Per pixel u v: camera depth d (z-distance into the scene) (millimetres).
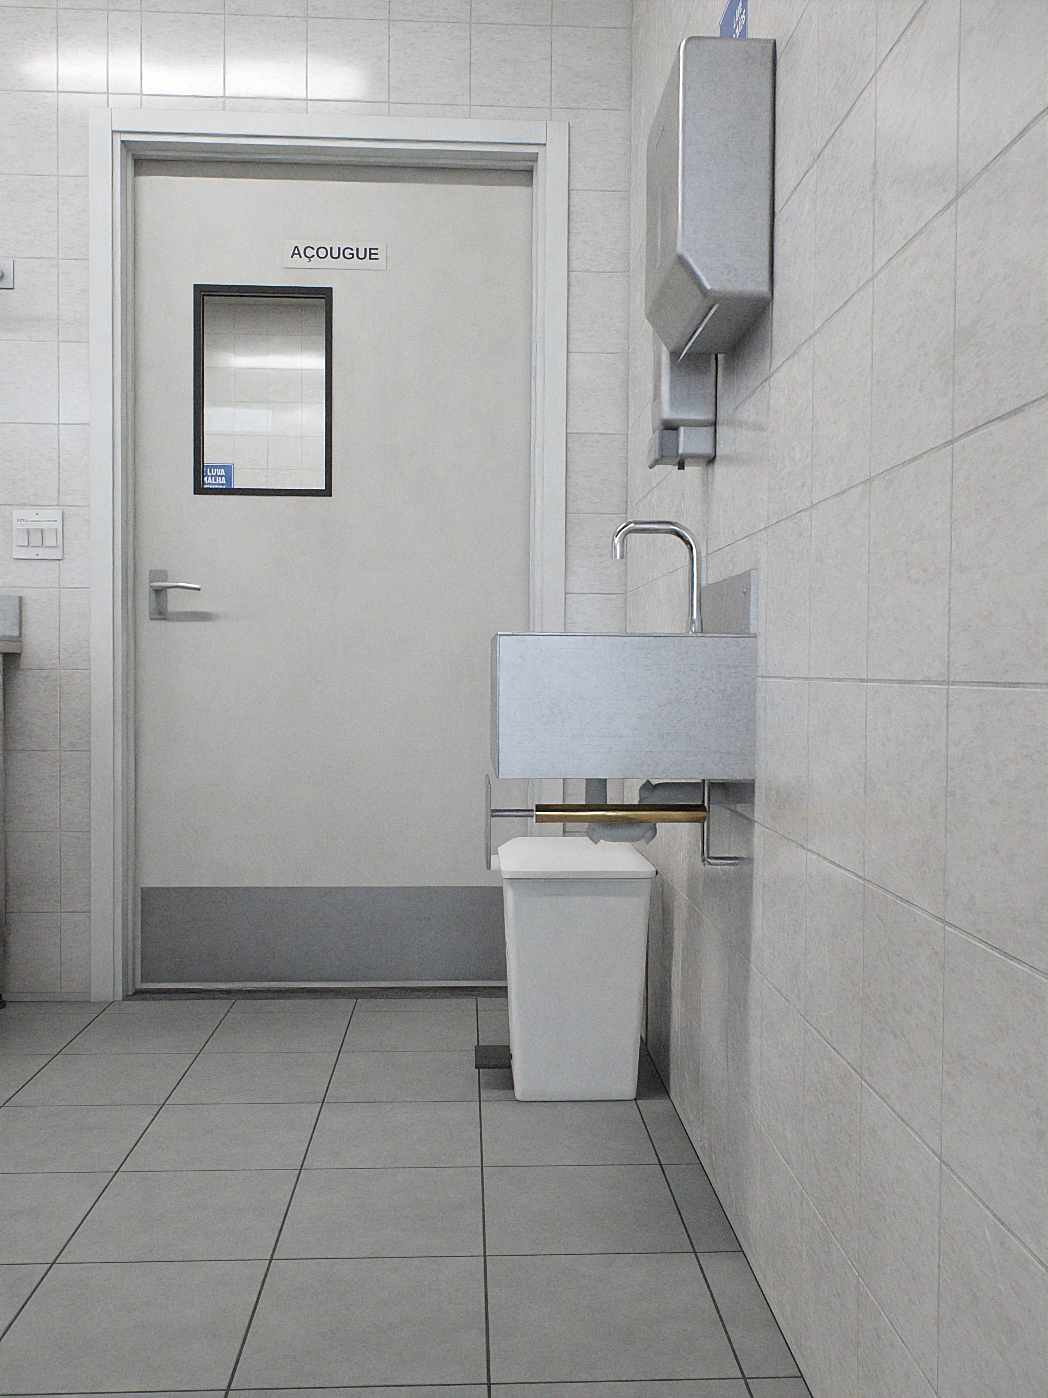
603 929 2249
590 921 2247
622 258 2952
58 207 2882
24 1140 2070
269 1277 1611
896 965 1098
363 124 2901
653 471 2548
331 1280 1605
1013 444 869
